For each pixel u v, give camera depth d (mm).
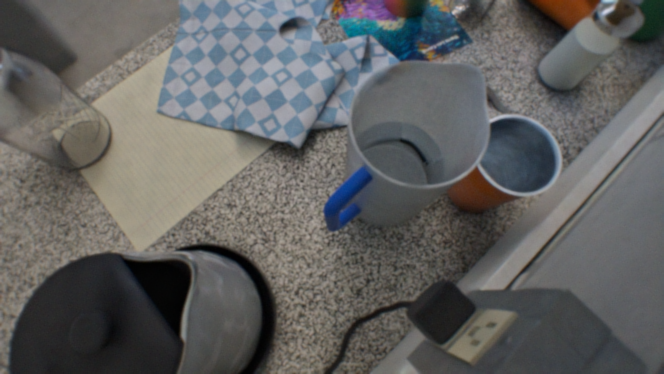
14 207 486
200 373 264
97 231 474
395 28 557
